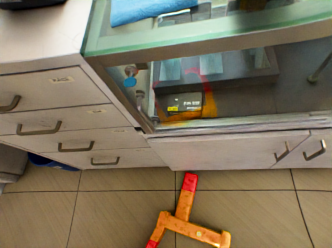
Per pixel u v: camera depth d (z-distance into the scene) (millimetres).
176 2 304
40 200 1259
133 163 1021
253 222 985
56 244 1132
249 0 287
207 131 609
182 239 1016
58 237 1145
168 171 1170
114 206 1152
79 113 511
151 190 1148
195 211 1056
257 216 991
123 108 482
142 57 323
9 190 1332
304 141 621
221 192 1068
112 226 1110
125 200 1153
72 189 1246
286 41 293
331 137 585
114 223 1114
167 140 651
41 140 709
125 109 487
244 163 898
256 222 982
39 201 1257
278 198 1005
